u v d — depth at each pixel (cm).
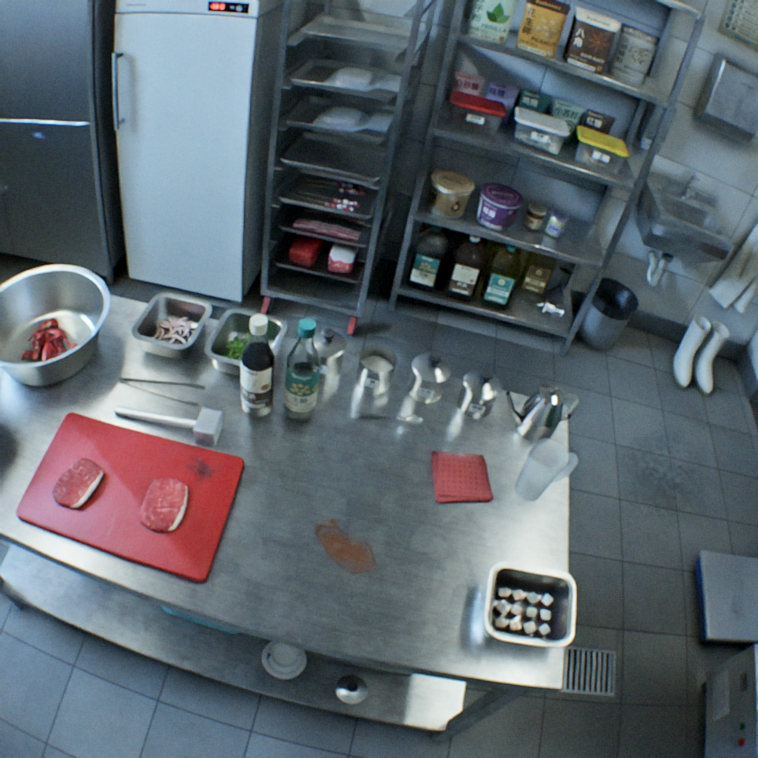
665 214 232.1
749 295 270.6
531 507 123.1
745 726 139.0
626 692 175.6
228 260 254.0
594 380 281.5
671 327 312.2
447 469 124.9
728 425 276.8
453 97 220.3
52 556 96.7
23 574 151.5
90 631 145.8
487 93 231.1
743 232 259.5
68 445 111.9
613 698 173.8
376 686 151.6
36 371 115.6
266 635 97.1
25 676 145.7
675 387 289.3
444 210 249.8
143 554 99.8
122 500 106.3
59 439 112.3
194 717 152.1
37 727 135.3
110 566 98.4
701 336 280.6
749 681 148.2
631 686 177.3
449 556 112.5
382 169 225.7
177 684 158.3
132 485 109.0
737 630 184.8
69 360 119.7
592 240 264.5
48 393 121.7
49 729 136.2
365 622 100.7
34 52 178.2
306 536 110.7
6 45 175.4
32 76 186.3
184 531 104.7
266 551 107.1
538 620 104.1
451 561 111.8
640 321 314.3
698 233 231.3
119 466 111.2
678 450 258.8
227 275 260.1
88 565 97.4
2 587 146.5
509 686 97.2
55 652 154.6
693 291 292.3
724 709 154.4
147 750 140.9
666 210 253.0
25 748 128.9
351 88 194.6
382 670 149.8
